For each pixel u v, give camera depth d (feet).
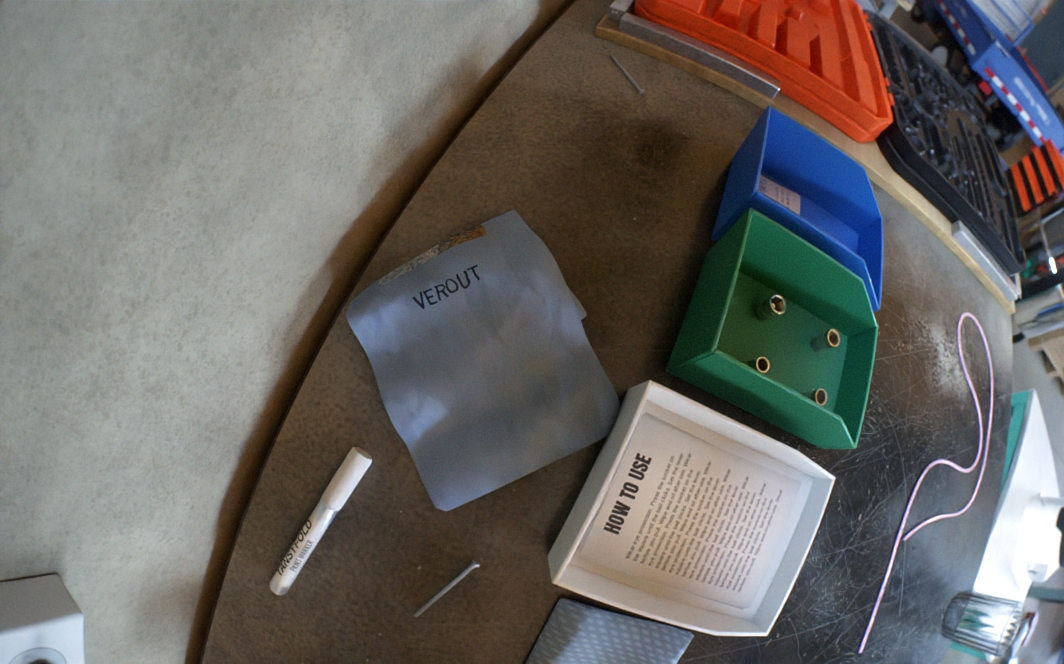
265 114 0.512
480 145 1.049
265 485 0.806
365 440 0.844
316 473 0.820
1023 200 2.446
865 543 0.755
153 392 0.494
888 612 0.681
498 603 0.752
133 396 0.448
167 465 0.560
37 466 0.247
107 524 0.399
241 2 0.338
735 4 1.050
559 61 1.149
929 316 0.933
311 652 0.691
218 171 0.480
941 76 1.151
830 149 0.807
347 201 0.861
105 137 0.262
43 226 0.217
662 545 0.763
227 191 0.518
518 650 0.719
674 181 1.025
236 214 0.560
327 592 0.743
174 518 0.598
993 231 0.834
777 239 0.755
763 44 1.007
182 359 0.550
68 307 0.289
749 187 0.779
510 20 1.077
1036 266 1.756
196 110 0.382
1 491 0.168
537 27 1.281
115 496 0.422
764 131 0.793
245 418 0.794
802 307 0.915
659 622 0.734
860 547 0.754
